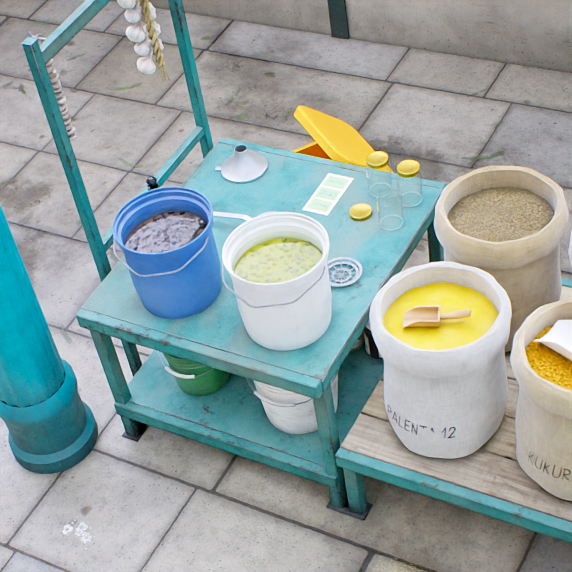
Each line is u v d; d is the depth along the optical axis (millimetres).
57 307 4231
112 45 5321
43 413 3546
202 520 3508
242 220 3500
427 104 4652
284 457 3406
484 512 3045
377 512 3423
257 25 5231
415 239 3354
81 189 3253
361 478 3324
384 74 4831
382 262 3283
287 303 2957
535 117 4488
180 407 3599
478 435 3055
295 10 5082
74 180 3219
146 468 3674
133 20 3366
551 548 3249
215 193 3604
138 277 3191
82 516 3592
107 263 3460
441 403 2949
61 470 3719
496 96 4613
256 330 3094
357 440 3222
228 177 3626
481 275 2957
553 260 3145
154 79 5086
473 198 3236
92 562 3474
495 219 3170
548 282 3179
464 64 4785
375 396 3314
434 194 3434
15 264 3236
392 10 4836
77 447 3702
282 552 3387
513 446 3122
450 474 3097
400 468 3136
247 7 5201
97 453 3748
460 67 4776
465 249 3062
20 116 5070
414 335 2935
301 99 4813
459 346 2885
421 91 4714
